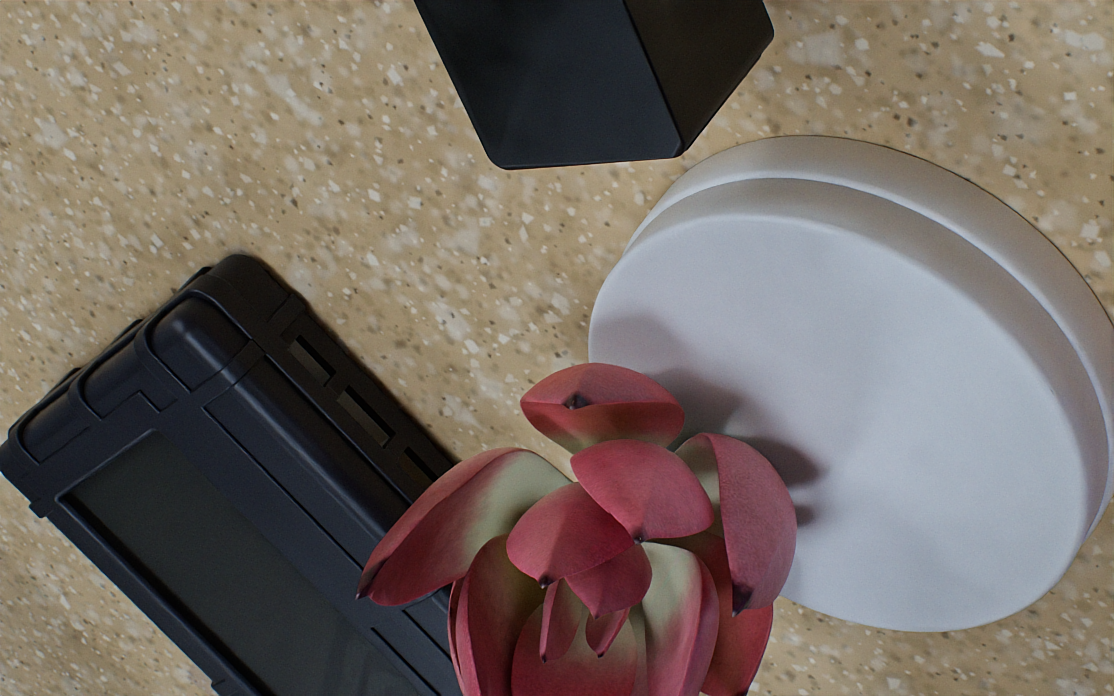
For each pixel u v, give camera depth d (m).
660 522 0.290
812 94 0.301
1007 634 0.346
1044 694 0.350
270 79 0.349
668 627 0.318
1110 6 0.272
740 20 0.273
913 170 0.297
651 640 0.321
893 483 0.313
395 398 0.382
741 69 0.273
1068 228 0.294
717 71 0.269
